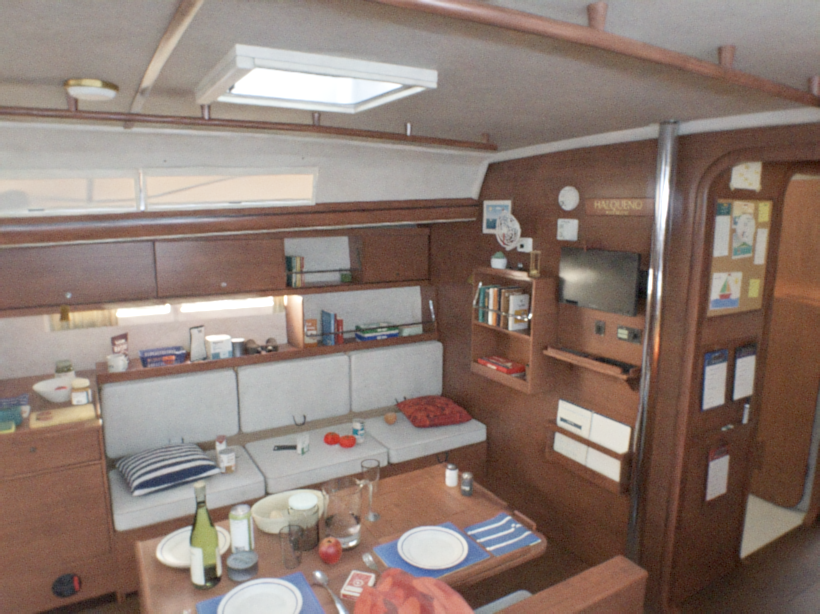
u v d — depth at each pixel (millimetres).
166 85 1611
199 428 3013
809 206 3031
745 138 1963
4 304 2639
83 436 2291
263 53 1261
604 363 2453
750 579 2653
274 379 3190
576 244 2691
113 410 2781
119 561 2438
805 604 2471
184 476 2582
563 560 2818
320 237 3658
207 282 3108
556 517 2966
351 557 1669
